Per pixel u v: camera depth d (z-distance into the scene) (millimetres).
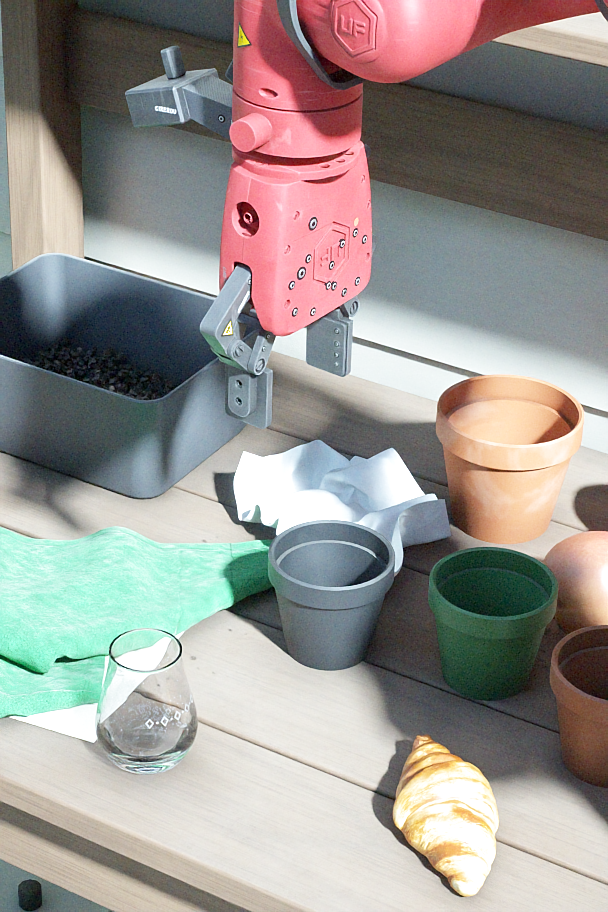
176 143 1836
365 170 1246
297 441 1726
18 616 1431
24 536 1592
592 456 1720
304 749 1383
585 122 1618
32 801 1345
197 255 1875
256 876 1277
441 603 1400
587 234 1612
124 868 1374
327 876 1279
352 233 1252
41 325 1801
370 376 1840
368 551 1474
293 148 1182
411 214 1742
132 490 1632
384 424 1754
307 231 1211
